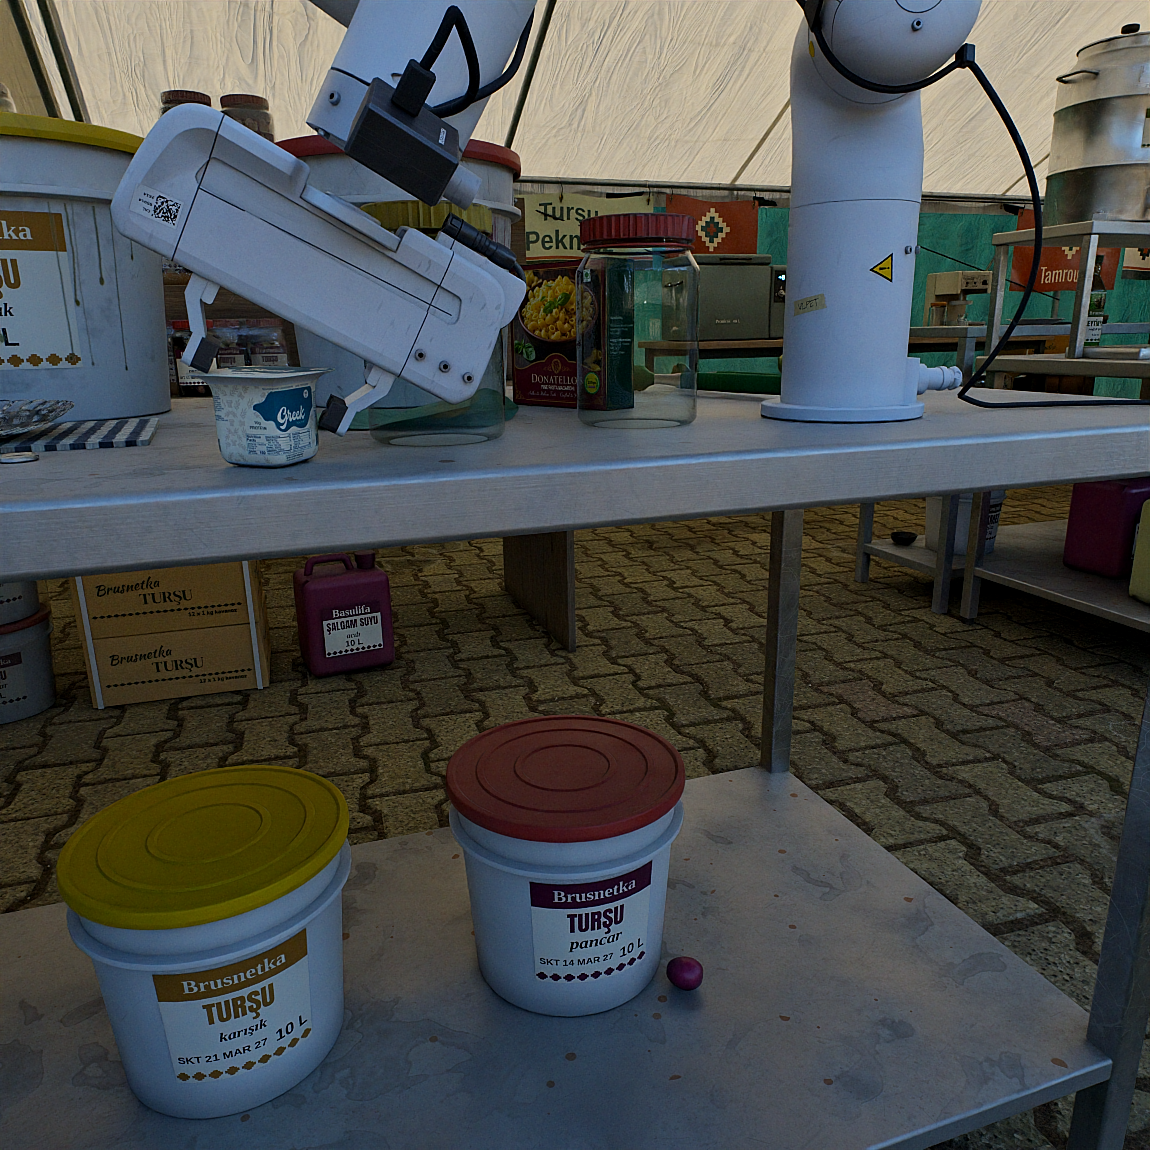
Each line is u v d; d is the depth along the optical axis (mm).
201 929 741
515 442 581
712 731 1978
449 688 2244
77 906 741
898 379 674
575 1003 915
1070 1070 846
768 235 5399
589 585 3131
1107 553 2430
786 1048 878
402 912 1094
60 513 412
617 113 4440
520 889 877
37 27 3472
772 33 4068
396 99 363
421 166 365
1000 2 4198
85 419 770
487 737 1028
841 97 624
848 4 542
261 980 782
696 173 5043
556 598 2530
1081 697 2129
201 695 2228
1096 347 2180
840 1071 849
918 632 2589
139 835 838
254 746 1946
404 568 3392
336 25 3591
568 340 806
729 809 1314
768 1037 892
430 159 363
